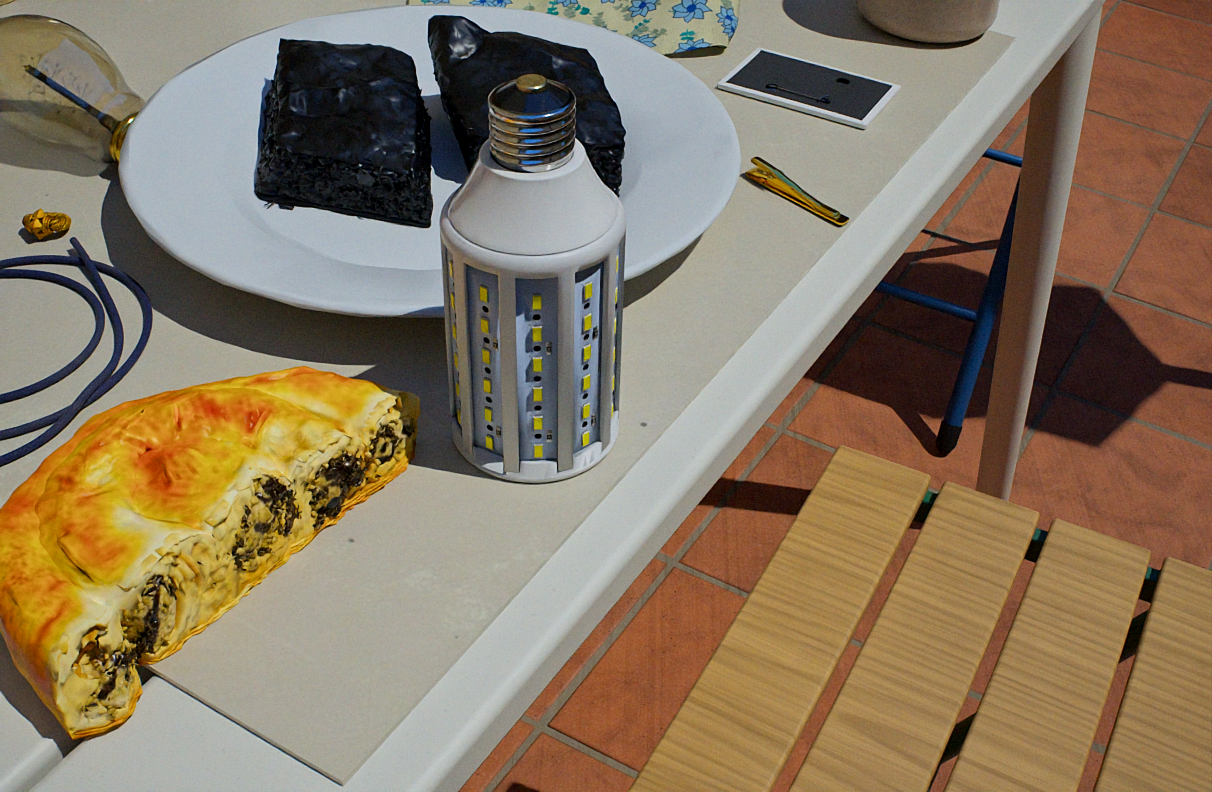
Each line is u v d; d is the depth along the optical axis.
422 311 0.519
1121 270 1.904
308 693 0.416
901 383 1.700
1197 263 1.922
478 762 0.420
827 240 0.610
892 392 1.686
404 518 0.474
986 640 0.798
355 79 0.627
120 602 0.405
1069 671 0.780
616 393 0.501
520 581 0.454
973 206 2.017
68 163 0.648
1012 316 1.312
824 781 0.721
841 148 0.672
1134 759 0.733
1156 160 2.141
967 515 0.875
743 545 1.485
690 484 0.499
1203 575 0.838
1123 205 2.033
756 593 0.822
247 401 0.464
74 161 0.649
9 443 0.497
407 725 0.412
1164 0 2.627
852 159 0.665
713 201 0.586
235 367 0.534
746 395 0.532
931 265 1.895
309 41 0.649
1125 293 1.859
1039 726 0.750
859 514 0.874
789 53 0.750
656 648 1.374
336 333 0.551
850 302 0.593
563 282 0.437
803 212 0.627
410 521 0.473
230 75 0.663
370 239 0.586
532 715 1.308
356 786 0.394
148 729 0.407
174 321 0.555
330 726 0.407
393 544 0.465
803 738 1.294
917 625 0.805
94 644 0.398
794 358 0.554
